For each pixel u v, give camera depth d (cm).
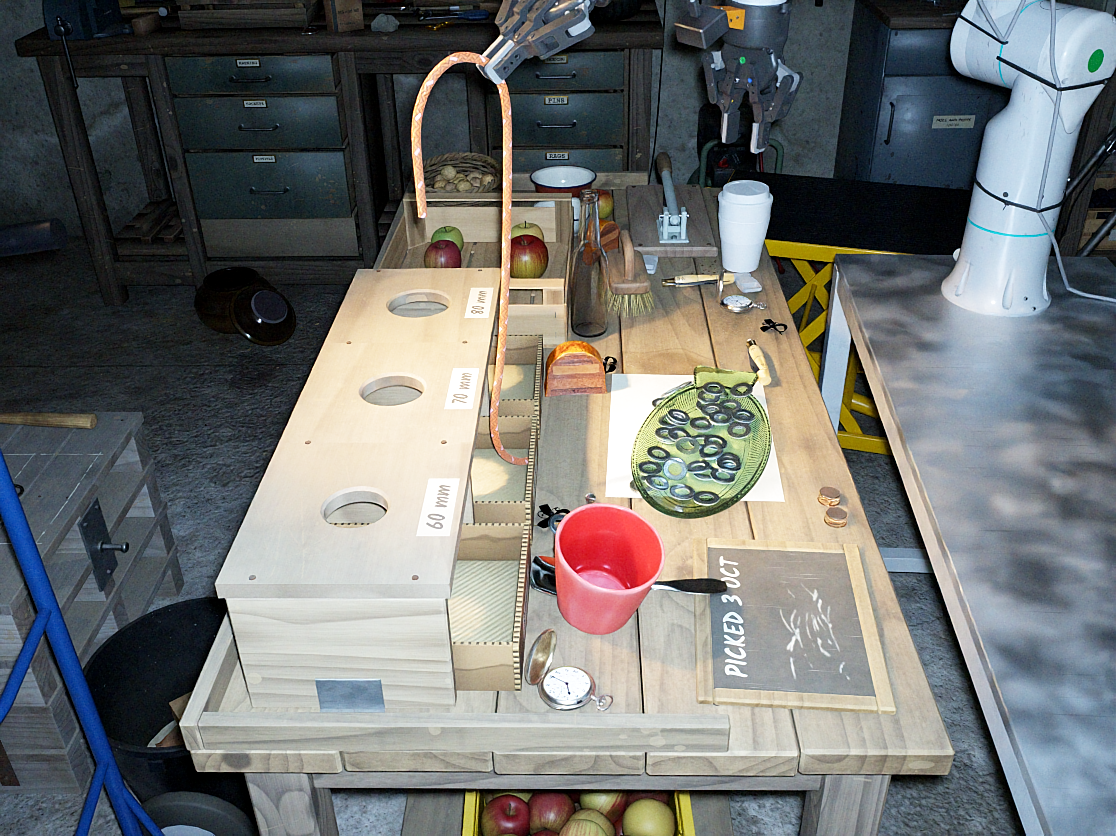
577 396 144.7
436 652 93.2
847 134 371.4
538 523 120.0
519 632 97.0
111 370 319.6
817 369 250.6
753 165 352.1
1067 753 87.7
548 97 316.0
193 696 94.2
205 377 314.9
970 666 102.3
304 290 366.4
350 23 310.4
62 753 180.7
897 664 101.0
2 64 378.3
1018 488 119.6
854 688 97.5
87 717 144.0
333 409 113.6
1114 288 164.0
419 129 98.3
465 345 125.6
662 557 100.7
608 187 214.4
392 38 305.4
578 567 108.6
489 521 115.4
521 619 99.0
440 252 173.1
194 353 328.1
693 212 197.7
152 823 157.4
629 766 93.5
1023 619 101.5
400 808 183.3
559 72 312.2
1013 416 132.7
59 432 205.5
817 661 100.5
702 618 105.5
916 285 166.1
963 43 148.4
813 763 93.0
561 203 184.4
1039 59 138.7
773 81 122.5
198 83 316.0
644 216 196.4
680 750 92.0
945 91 327.9
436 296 139.2
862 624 104.5
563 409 141.9
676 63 373.4
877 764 92.9
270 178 331.3
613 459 131.3
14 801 185.9
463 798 166.8
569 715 91.6
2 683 171.9
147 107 378.3
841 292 172.4
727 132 128.6
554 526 118.5
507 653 96.2
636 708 96.8
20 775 184.4
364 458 105.4
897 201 252.4
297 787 100.2
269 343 328.9
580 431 137.1
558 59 310.0
